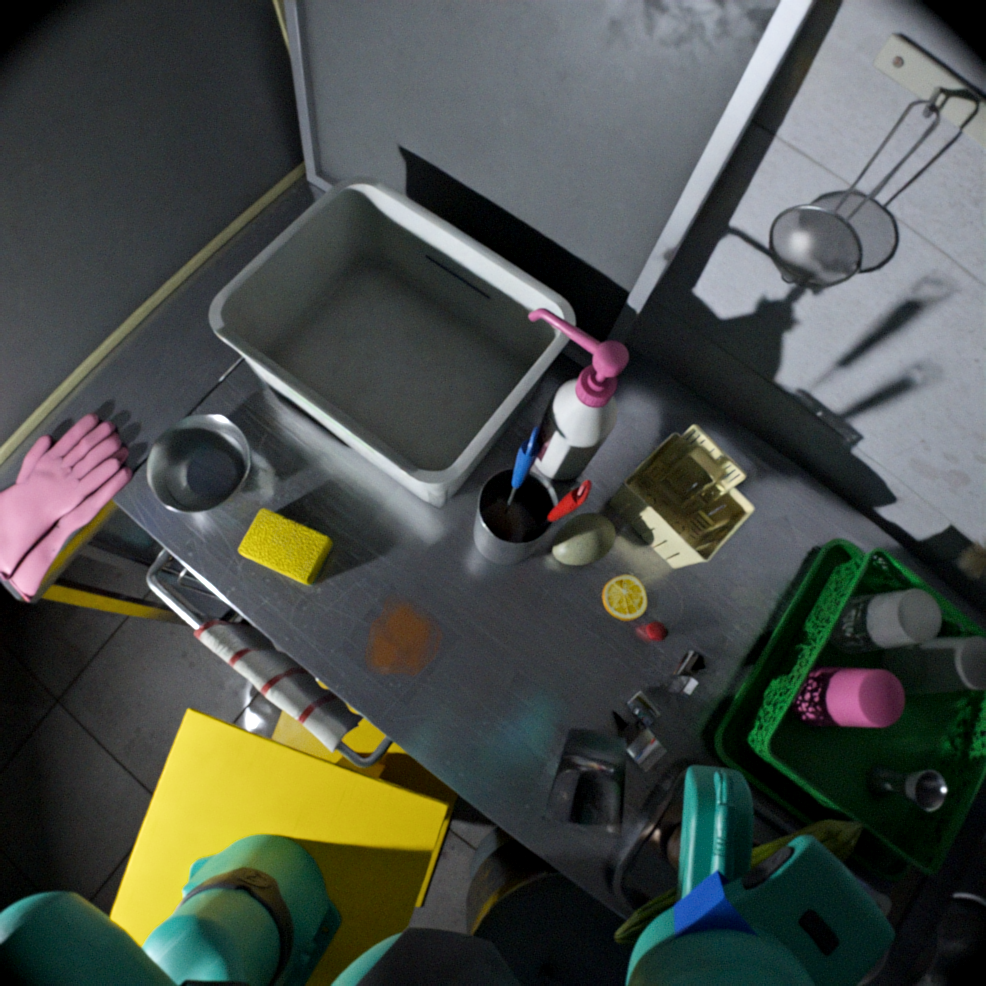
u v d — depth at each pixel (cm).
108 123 57.4
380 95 65.3
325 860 65.2
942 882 66.9
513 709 67.1
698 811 31.5
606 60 47.2
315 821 66.3
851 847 35.8
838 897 24.3
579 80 50.1
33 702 138.3
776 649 70.4
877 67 36.2
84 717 138.4
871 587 72.3
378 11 56.0
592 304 71.1
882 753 67.5
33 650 141.6
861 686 57.0
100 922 34.2
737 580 72.8
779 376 69.9
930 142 38.7
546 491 62.5
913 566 74.9
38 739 136.0
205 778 66.7
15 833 129.3
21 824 130.1
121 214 65.6
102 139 58.0
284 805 66.5
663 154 51.0
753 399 76.3
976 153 36.8
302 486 72.4
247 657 68.3
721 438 77.8
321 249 70.3
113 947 33.0
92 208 62.1
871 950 23.1
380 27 57.6
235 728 68.4
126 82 56.0
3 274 57.7
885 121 39.8
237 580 68.9
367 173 77.6
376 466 73.7
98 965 31.1
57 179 56.6
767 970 20.2
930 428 60.3
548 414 63.0
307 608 68.6
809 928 23.7
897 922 66.4
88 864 129.3
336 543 70.8
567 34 47.3
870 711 56.4
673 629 70.7
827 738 67.6
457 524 72.4
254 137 74.4
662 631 68.2
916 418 60.6
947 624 71.0
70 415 72.9
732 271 62.1
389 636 68.4
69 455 70.0
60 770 134.6
